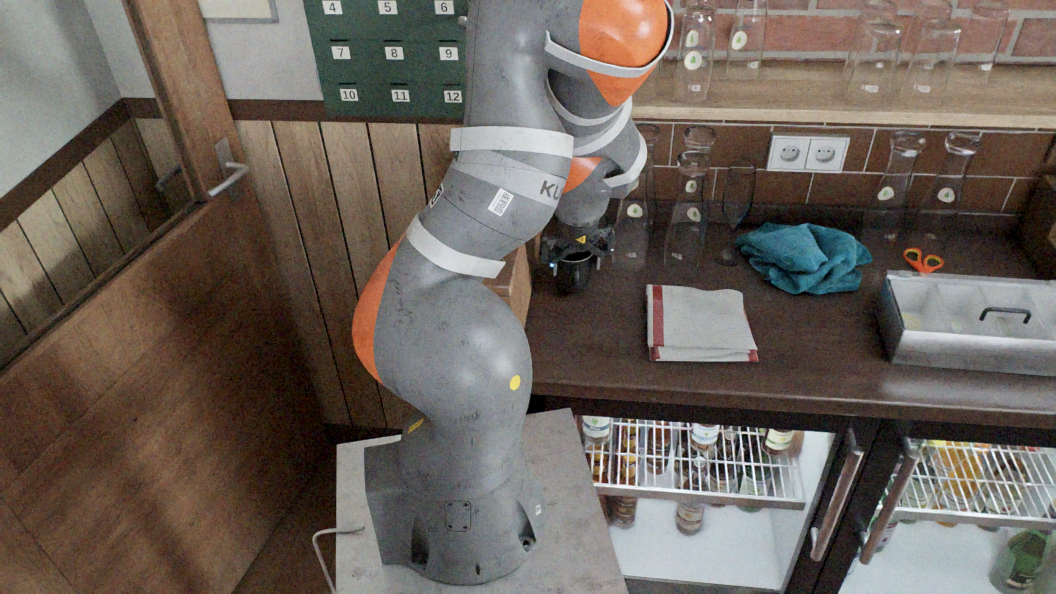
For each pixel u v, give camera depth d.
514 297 1.301
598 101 0.930
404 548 1.101
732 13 1.438
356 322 0.948
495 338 0.869
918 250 1.595
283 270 2.006
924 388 1.306
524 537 1.133
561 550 1.126
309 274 2.003
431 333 0.859
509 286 1.249
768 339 1.418
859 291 1.512
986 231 1.639
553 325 1.474
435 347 0.855
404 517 1.072
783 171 1.630
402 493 1.046
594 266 1.613
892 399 1.290
